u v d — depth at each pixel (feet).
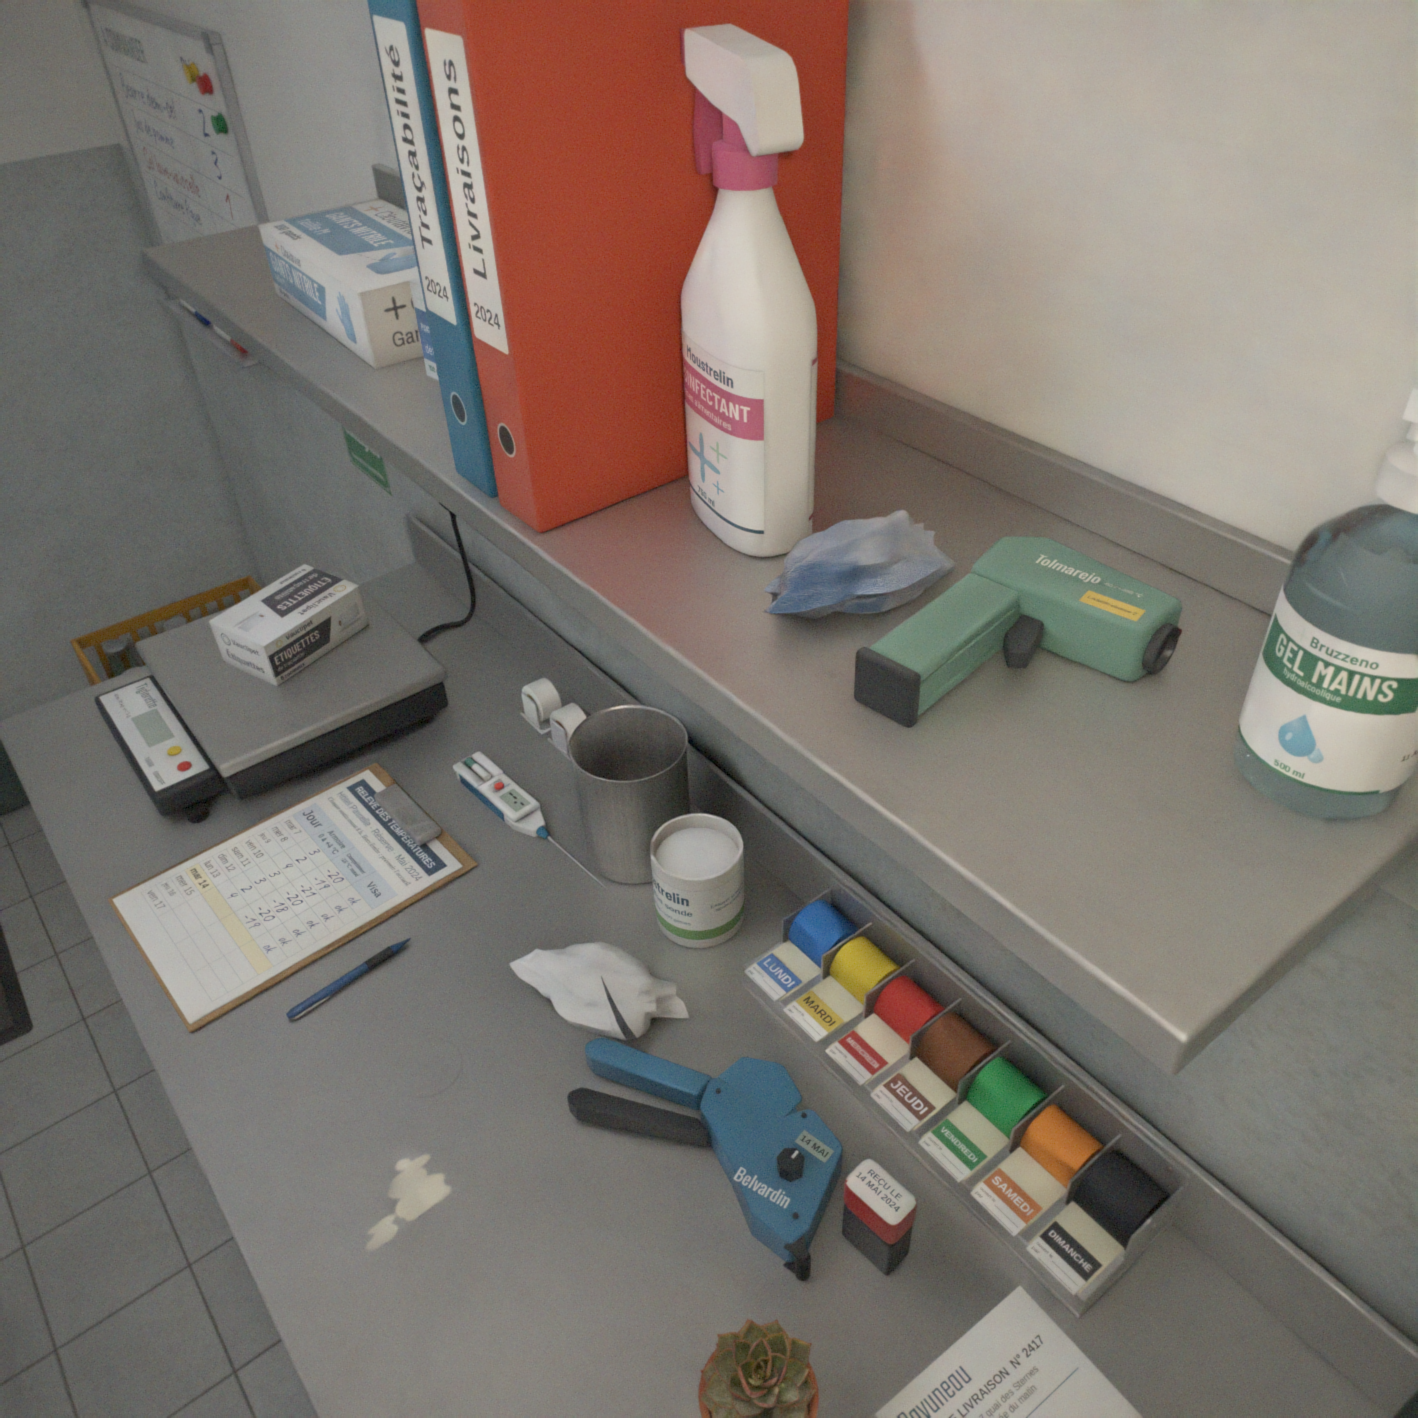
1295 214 1.780
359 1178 3.166
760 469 2.121
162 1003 3.645
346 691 4.478
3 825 8.589
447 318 2.267
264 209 5.471
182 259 3.814
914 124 2.282
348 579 5.112
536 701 4.572
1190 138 1.860
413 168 2.118
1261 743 1.657
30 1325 5.765
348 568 6.932
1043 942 1.518
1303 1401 2.669
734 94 1.825
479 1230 3.043
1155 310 2.034
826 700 1.903
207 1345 5.665
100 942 3.847
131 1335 5.713
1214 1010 1.411
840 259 2.597
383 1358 2.802
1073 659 1.955
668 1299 2.890
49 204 7.036
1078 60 1.957
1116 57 1.902
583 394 2.246
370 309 2.953
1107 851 1.621
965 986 3.305
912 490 2.447
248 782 4.276
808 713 1.878
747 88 1.783
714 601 2.141
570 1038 3.499
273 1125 3.300
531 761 4.494
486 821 4.241
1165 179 1.921
